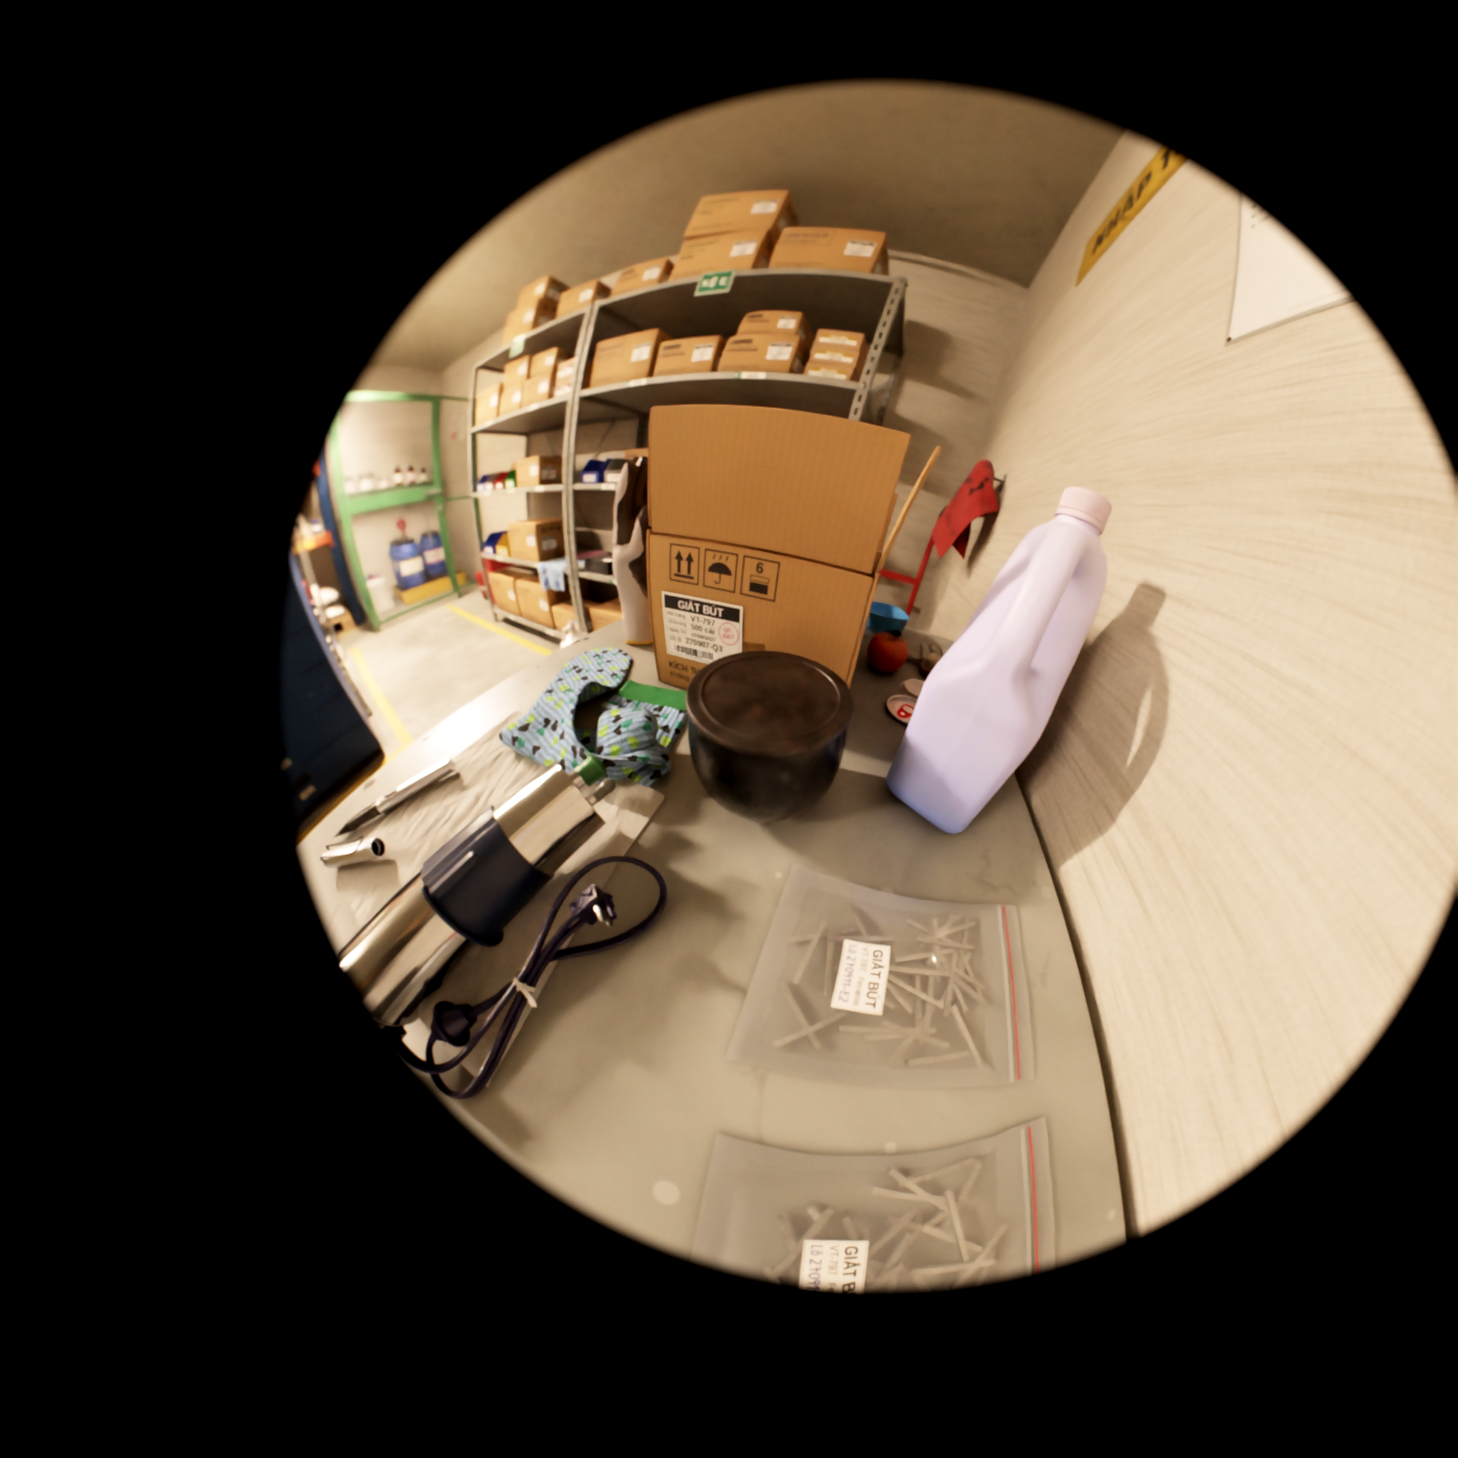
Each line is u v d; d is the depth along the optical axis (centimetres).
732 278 36.9
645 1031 5.5
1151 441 17.5
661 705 23.4
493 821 5.9
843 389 69.6
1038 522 42.5
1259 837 7.0
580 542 133.0
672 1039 5.7
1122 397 20.5
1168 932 9.6
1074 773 24.3
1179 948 8.4
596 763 12.6
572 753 13.5
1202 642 13.6
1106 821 18.6
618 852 12.1
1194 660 14.2
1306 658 6.2
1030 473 48.0
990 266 50.8
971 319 72.4
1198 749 12.6
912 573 145.4
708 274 34.0
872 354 57.8
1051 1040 8.4
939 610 107.5
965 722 16.5
